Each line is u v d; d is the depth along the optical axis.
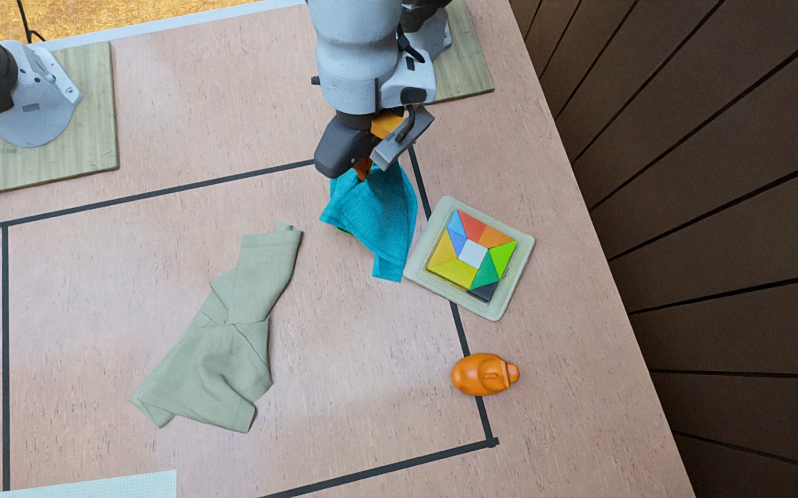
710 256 0.699
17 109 0.710
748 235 0.622
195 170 0.777
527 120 0.802
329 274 0.725
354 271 0.727
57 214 0.755
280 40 0.851
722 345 0.715
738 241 0.641
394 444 0.655
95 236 0.744
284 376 0.682
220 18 0.869
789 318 0.588
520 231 0.735
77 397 0.674
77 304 0.713
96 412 0.669
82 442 0.657
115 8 1.843
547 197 0.761
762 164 0.577
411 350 0.692
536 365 0.685
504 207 0.756
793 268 0.567
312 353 0.691
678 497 0.635
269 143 0.791
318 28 0.375
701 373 0.788
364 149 0.525
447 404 0.670
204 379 0.655
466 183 0.769
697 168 0.685
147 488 0.640
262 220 0.751
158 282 0.723
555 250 0.736
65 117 0.781
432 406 0.670
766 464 0.681
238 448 0.654
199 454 0.652
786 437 0.634
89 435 0.660
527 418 0.665
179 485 0.641
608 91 0.862
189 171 0.776
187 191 0.766
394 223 0.699
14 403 0.672
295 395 0.674
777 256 0.585
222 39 0.852
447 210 0.733
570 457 0.650
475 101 0.813
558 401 0.671
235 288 0.707
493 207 0.756
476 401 0.671
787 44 0.514
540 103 0.811
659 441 0.655
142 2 1.851
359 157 0.527
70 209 0.757
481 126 0.799
